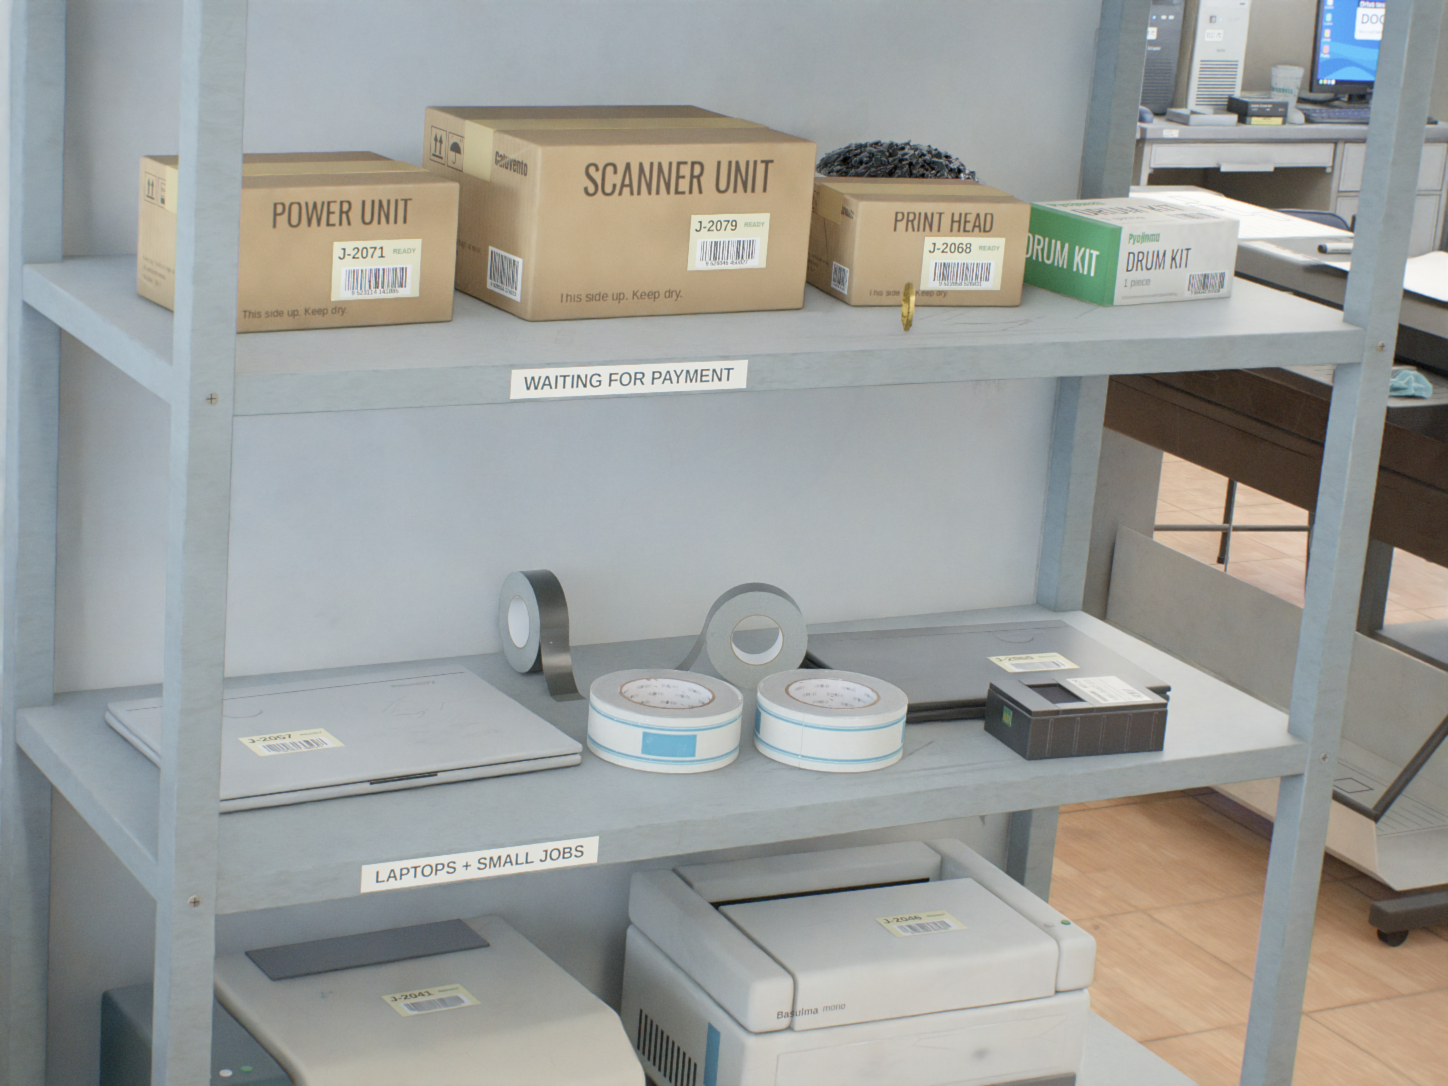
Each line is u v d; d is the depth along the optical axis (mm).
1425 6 2579
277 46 2572
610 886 2972
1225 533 6768
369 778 2434
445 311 2375
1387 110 2607
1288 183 8639
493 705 2613
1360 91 8752
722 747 2562
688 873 2897
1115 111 2951
